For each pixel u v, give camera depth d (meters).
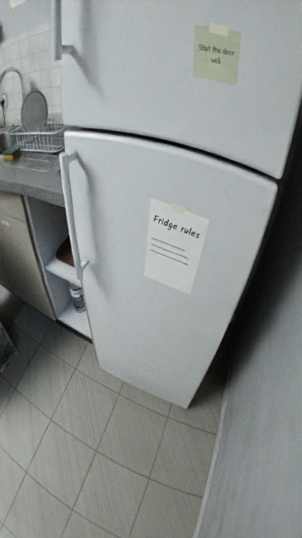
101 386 1.185
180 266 0.592
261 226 0.443
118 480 0.875
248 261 0.502
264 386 0.681
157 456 0.967
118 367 1.095
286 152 0.341
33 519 0.669
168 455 0.971
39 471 0.833
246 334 1.116
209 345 0.725
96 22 0.322
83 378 1.202
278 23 0.221
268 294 0.908
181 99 0.370
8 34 0.884
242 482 0.552
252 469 0.528
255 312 1.050
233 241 0.492
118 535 0.698
